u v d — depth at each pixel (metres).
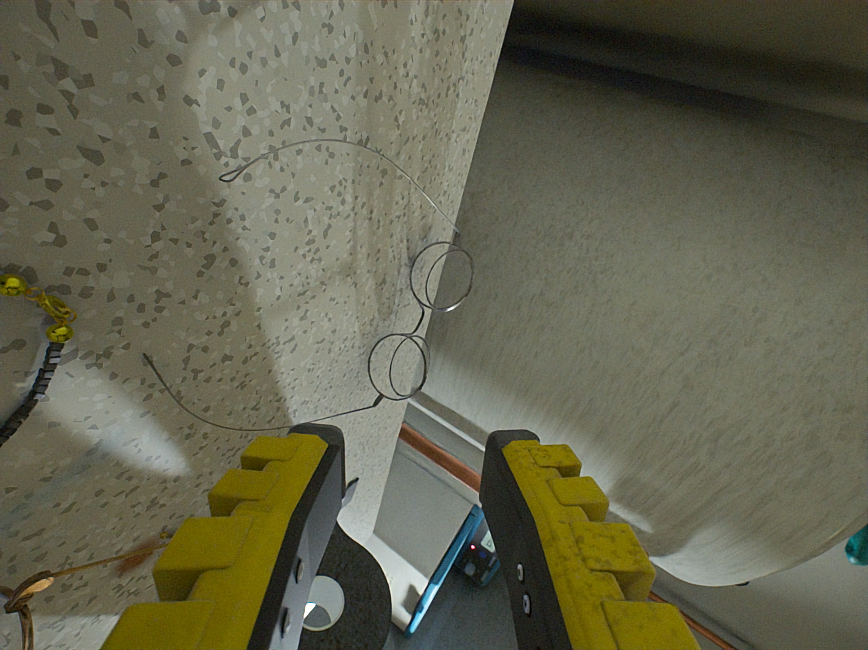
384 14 0.115
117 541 0.122
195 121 0.085
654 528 0.366
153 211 0.086
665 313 0.304
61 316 0.077
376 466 0.322
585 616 0.053
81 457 0.099
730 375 0.288
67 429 0.093
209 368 0.121
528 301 0.347
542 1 0.415
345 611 0.207
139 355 0.100
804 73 0.406
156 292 0.096
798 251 0.284
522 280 0.348
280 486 0.071
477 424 0.442
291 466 0.076
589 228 0.329
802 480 0.278
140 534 0.129
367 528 0.397
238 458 0.156
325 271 0.147
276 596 0.054
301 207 0.122
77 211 0.075
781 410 0.277
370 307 0.189
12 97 0.061
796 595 0.907
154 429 0.114
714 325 0.292
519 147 0.367
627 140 0.350
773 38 0.330
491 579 1.268
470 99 0.178
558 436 0.373
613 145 0.349
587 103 0.385
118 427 0.104
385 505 1.000
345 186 0.135
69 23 0.063
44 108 0.065
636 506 0.362
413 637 1.087
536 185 0.351
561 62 0.755
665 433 0.315
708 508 0.318
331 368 0.185
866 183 0.301
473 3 0.147
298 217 0.123
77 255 0.078
